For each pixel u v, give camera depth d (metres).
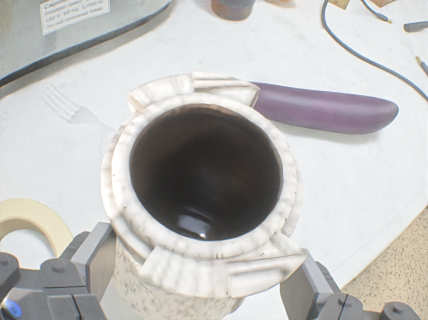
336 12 0.539
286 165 0.135
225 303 0.188
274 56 0.440
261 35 0.459
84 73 0.370
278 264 0.114
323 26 0.504
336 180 0.356
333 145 0.380
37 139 0.317
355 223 0.333
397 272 1.113
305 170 0.356
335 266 0.306
